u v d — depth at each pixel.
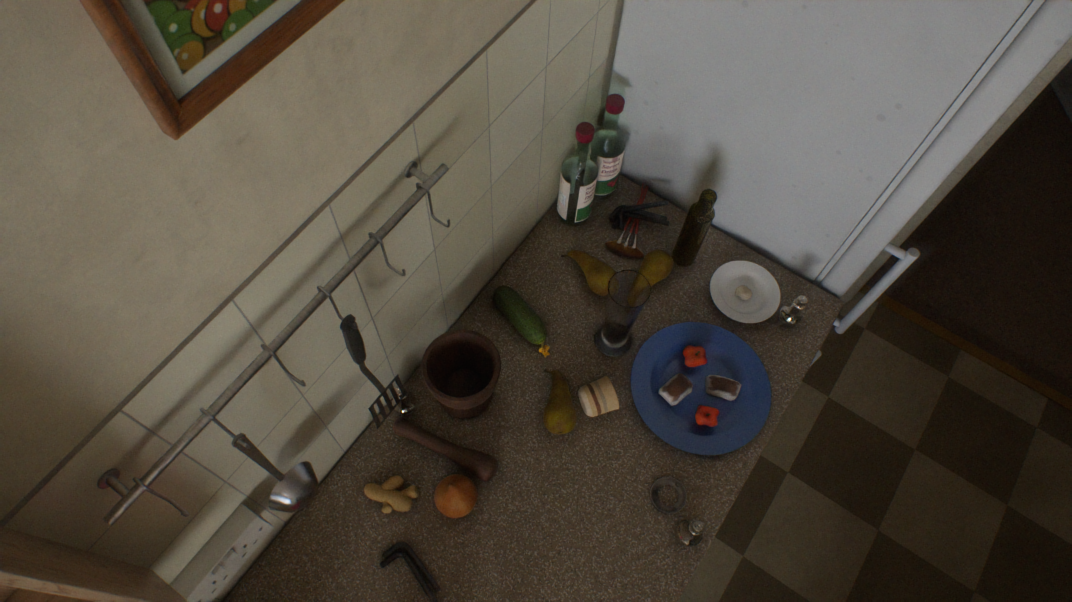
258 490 1.080
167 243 0.651
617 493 1.287
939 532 2.170
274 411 0.987
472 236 1.262
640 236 1.532
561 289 1.468
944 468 2.260
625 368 1.395
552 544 1.243
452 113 0.960
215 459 0.921
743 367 1.386
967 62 0.975
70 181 0.532
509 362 1.393
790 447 2.274
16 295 0.545
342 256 0.918
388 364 1.252
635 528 1.260
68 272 0.575
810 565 2.115
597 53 1.298
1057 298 2.552
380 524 1.249
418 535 1.243
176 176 0.617
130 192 0.585
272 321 0.860
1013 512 2.205
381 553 1.227
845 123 1.165
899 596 2.084
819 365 2.404
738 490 1.296
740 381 1.381
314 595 1.194
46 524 0.708
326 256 0.885
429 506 1.265
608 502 1.279
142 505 0.835
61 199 0.534
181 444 0.764
